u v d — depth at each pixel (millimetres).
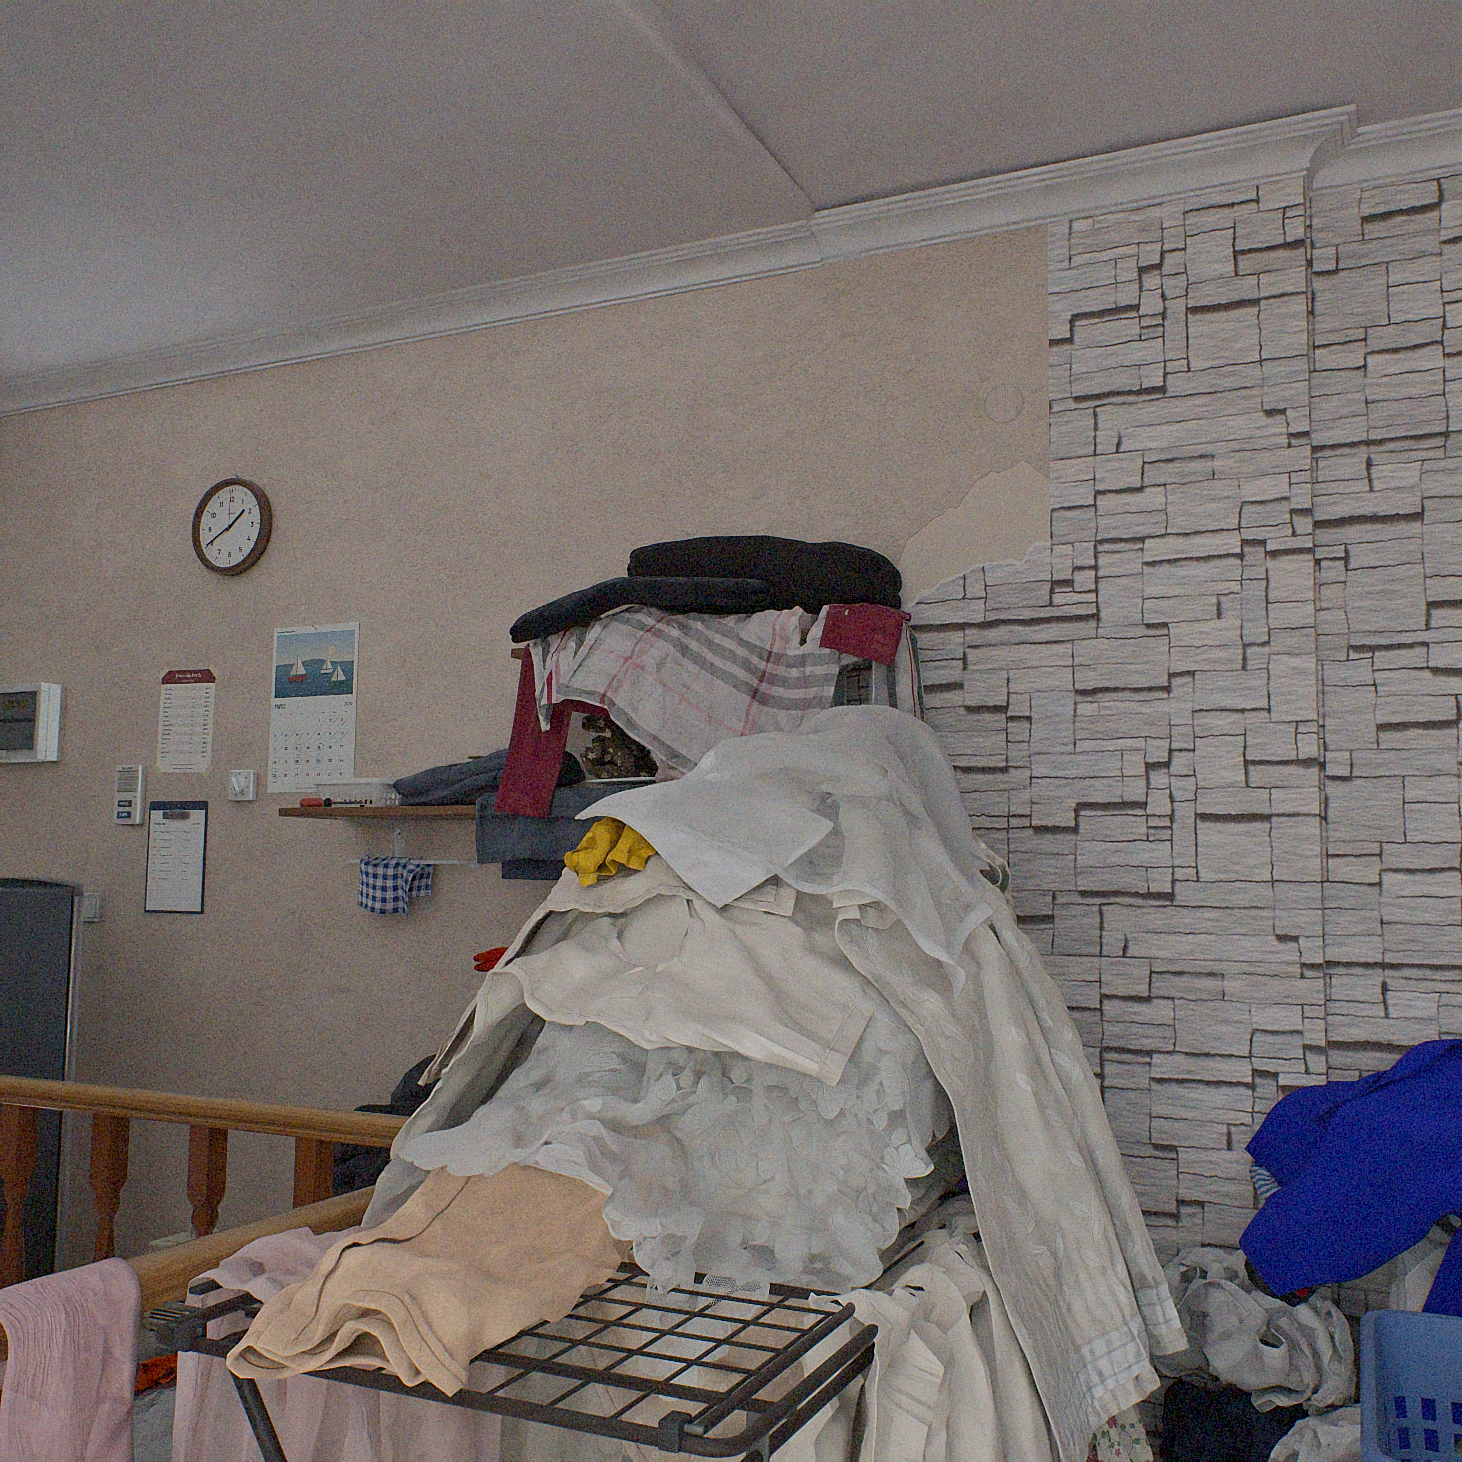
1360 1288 2745
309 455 3931
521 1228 1312
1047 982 1760
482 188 3080
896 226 3203
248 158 2953
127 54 2571
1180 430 2926
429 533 3730
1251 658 2828
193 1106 2430
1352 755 2835
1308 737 2770
